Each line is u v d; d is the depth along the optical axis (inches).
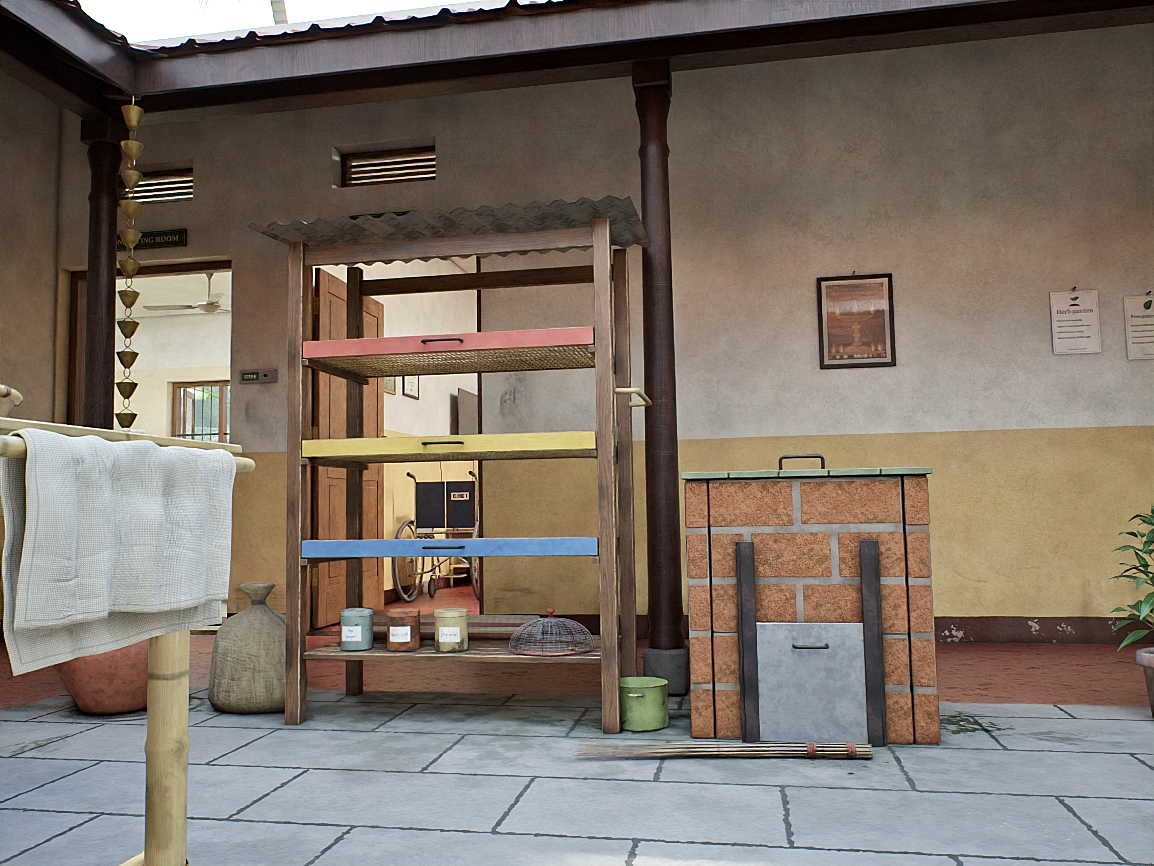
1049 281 174.29
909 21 129.19
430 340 113.04
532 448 111.35
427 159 205.92
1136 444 169.36
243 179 207.23
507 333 113.05
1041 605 170.21
